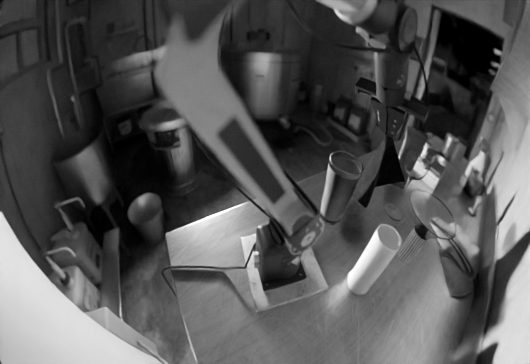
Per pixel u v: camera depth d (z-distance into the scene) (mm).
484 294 238
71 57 1054
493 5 681
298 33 3337
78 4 1032
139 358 270
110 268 882
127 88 1863
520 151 334
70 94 1070
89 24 1457
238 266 352
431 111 6113
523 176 264
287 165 2263
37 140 661
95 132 1146
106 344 181
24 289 61
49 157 816
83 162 889
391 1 147
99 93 1660
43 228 642
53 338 72
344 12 165
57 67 784
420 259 391
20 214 431
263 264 308
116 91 1792
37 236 562
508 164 454
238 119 145
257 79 2153
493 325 149
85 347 120
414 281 349
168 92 109
